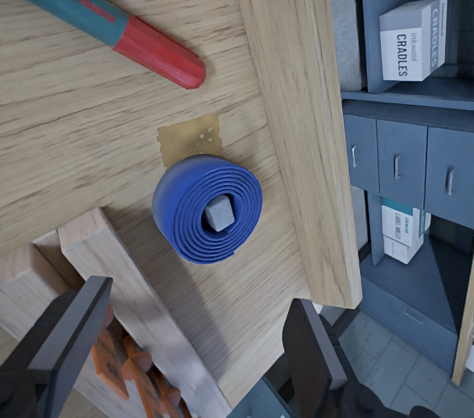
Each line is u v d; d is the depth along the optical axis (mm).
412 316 1871
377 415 75
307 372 94
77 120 157
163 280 217
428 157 1239
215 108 211
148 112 181
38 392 63
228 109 219
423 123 1203
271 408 1437
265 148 253
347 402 76
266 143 252
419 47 1284
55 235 160
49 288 142
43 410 66
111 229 155
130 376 175
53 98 148
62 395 73
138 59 155
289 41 183
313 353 94
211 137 214
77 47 149
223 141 223
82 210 169
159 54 157
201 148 211
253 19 198
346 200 232
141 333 182
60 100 150
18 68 137
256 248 277
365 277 2096
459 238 2065
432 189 1301
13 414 55
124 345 205
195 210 180
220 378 288
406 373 1958
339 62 1602
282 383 2042
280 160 261
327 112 189
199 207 181
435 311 1780
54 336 72
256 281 288
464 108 1140
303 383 95
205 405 238
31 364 65
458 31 1503
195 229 183
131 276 168
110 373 123
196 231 184
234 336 287
